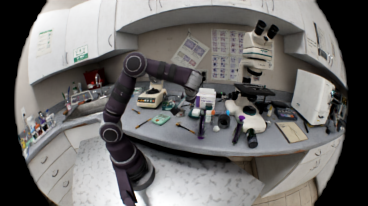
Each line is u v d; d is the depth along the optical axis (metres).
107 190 0.238
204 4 0.387
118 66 1.110
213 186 0.293
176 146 0.396
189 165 0.398
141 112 0.635
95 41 0.668
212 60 0.795
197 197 0.258
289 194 0.342
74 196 0.121
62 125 0.421
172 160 0.427
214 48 0.750
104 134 0.208
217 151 0.346
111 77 1.220
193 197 0.260
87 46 0.637
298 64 0.491
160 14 0.498
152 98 0.649
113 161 0.246
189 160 0.424
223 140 0.383
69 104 0.666
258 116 0.422
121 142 0.249
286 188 0.364
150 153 0.463
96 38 0.661
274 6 0.233
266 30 0.525
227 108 0.582
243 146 0.335
